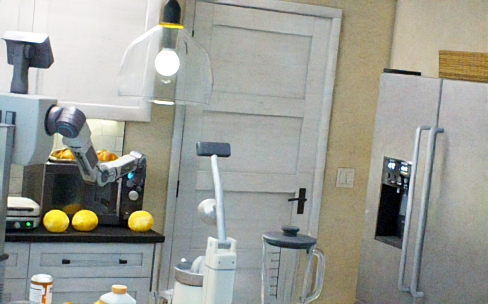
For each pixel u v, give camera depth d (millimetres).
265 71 5454
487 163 3884
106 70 4668
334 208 5750
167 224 5271
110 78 4681
